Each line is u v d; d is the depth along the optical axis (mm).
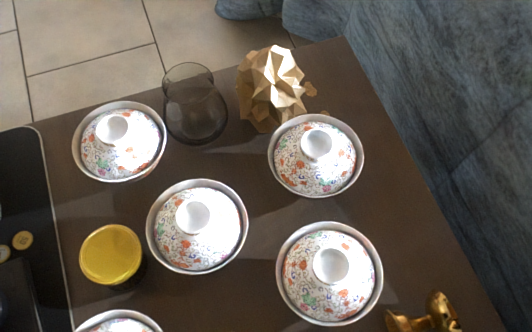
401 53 838
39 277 607
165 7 1407
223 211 564
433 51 742
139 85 1288
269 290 602
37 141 693
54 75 1305
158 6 1409
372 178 667
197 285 605
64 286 602
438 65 740
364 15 926
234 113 714
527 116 607
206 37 1357
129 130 598
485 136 690
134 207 651
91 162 605
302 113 664
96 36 1362
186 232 540
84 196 659
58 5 1414
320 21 1081
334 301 519
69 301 594
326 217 643
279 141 619
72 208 652
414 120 861
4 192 658
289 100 631
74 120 712
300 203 652
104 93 1278
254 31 1364
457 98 721
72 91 1282
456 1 678
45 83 1294
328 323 527
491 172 691
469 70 682
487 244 754
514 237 684
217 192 583
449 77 724
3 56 1335
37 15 1398
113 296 600
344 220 640
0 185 663
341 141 603
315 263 531
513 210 670
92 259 556
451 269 611
